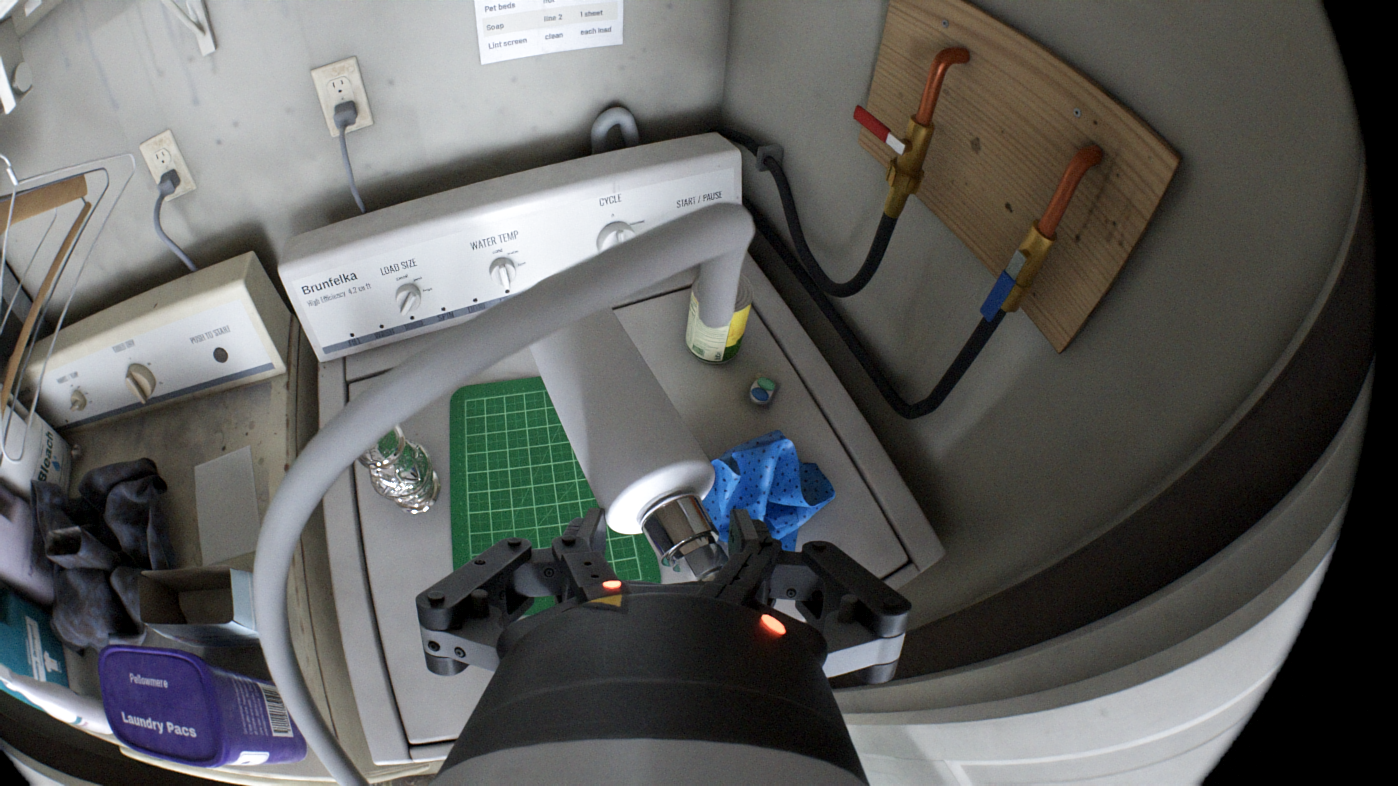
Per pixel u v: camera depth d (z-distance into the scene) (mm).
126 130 517
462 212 675
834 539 520
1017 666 325
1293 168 88
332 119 672
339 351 702
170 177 583
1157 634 160
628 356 258
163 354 592
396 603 477
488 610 130
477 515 553
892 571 488
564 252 747
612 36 747
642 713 54
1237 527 122
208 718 229
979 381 489
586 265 50
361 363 699
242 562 484
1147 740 80
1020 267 334
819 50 608
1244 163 141
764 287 783
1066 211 323
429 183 818
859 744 477
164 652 259
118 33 419
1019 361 426
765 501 511
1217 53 136
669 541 194
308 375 761
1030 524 419
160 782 358
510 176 737
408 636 452
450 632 118
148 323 562
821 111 649
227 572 405
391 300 693
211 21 493
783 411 639
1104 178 276
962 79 394
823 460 589
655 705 55
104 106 471
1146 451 268
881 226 518
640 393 237
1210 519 155
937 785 310
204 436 601
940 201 473
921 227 534
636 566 513
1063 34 280
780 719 53
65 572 341
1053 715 178
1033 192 354
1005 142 370
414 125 738
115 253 625
